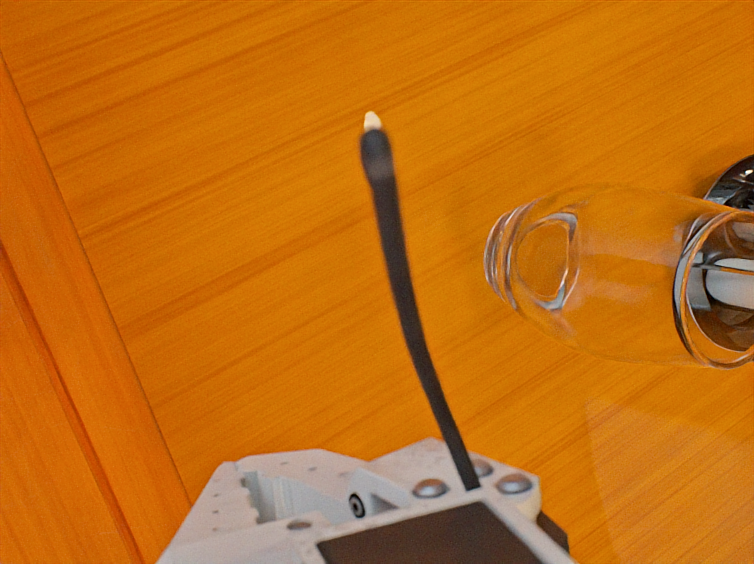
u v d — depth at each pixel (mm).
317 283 515
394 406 546
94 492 348
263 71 487
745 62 647
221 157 482
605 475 629
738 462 688
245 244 493
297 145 500
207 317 488
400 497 200
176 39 465
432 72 534
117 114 455
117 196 460
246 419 504
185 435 489
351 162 516
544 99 572
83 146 450
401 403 548
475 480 170
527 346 586
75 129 447
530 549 149
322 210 511
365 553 153
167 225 473
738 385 679
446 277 553
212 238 484
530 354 588
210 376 492
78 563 348
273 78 490
